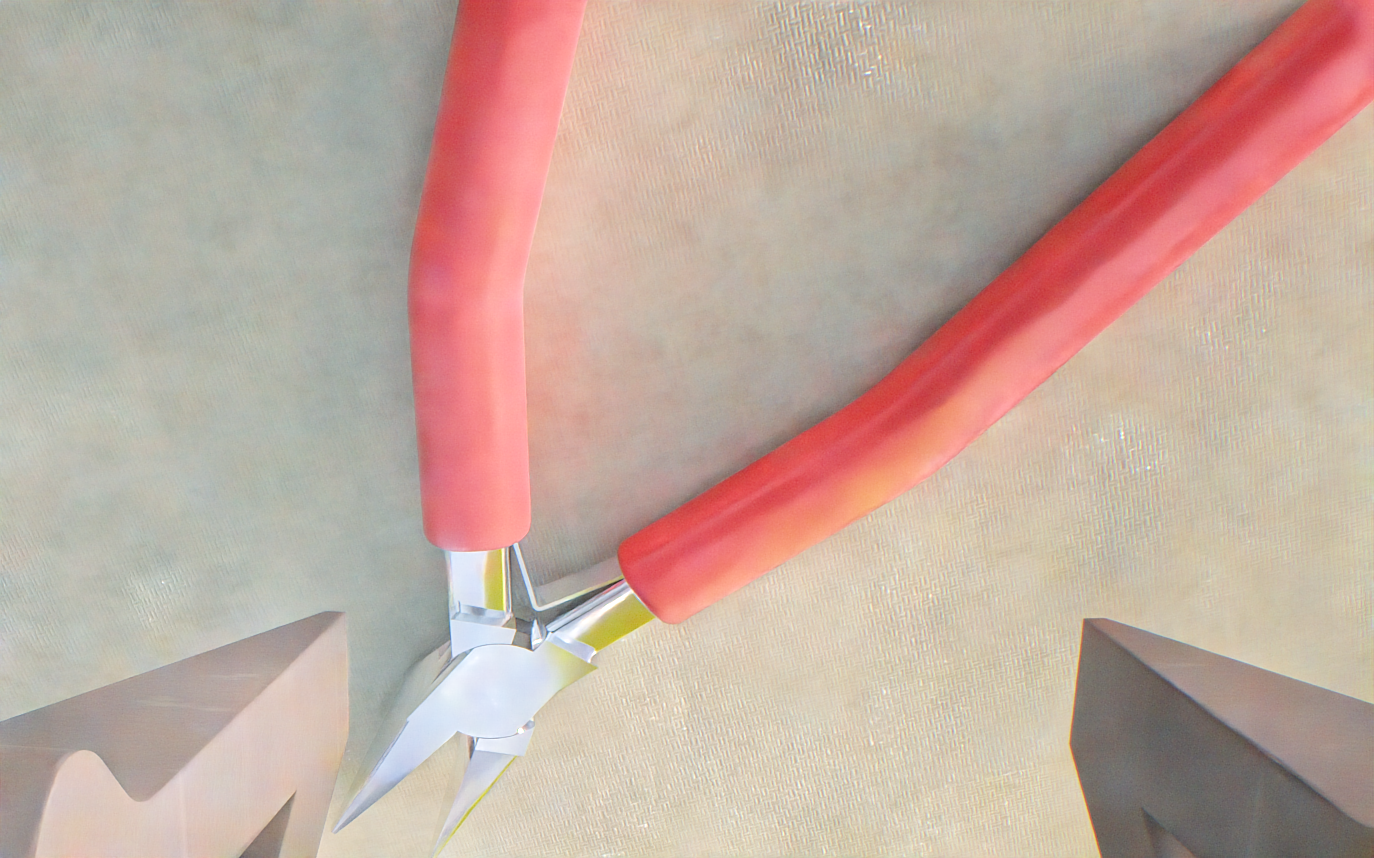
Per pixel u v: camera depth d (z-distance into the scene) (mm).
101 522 288
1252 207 260
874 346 271
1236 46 249
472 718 295
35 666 302
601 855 321
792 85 252
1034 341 261
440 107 248
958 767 311
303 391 276
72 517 287
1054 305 259
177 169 258
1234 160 248
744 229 262
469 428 269
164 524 288
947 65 250
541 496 285
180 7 247
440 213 253
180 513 287
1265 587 292
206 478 283
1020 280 259
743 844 320
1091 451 280
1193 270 265
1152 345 271
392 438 280
